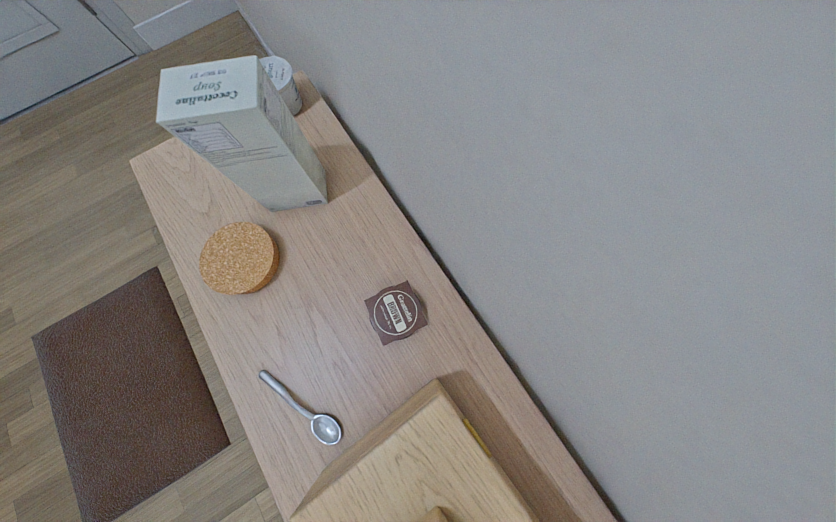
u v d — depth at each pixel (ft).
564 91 0.323
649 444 0.610
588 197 0.378
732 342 0.314
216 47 3.713
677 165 0.264
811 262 0.220
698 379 0.387
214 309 1.304
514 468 1.101
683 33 0.211
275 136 0.919
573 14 0.270
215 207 1.436
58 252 3.057
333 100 1.615
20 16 2.958
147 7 3.405
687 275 0.316
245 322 1.284
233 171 1.061
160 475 2.448
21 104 3.491
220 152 0.953
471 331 1.236
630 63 0.251
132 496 2.414
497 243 0.722
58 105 3.569
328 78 1.402
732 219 0.250
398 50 0.612
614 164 0.319
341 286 1.309
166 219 1.430
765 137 0.204
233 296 1.316
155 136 3.392
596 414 0.779
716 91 0.213
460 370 1.198
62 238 3.098
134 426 2.556
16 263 3.044
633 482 0.821
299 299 1.301
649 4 0.219
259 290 1.319
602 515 1.052
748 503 0.438
